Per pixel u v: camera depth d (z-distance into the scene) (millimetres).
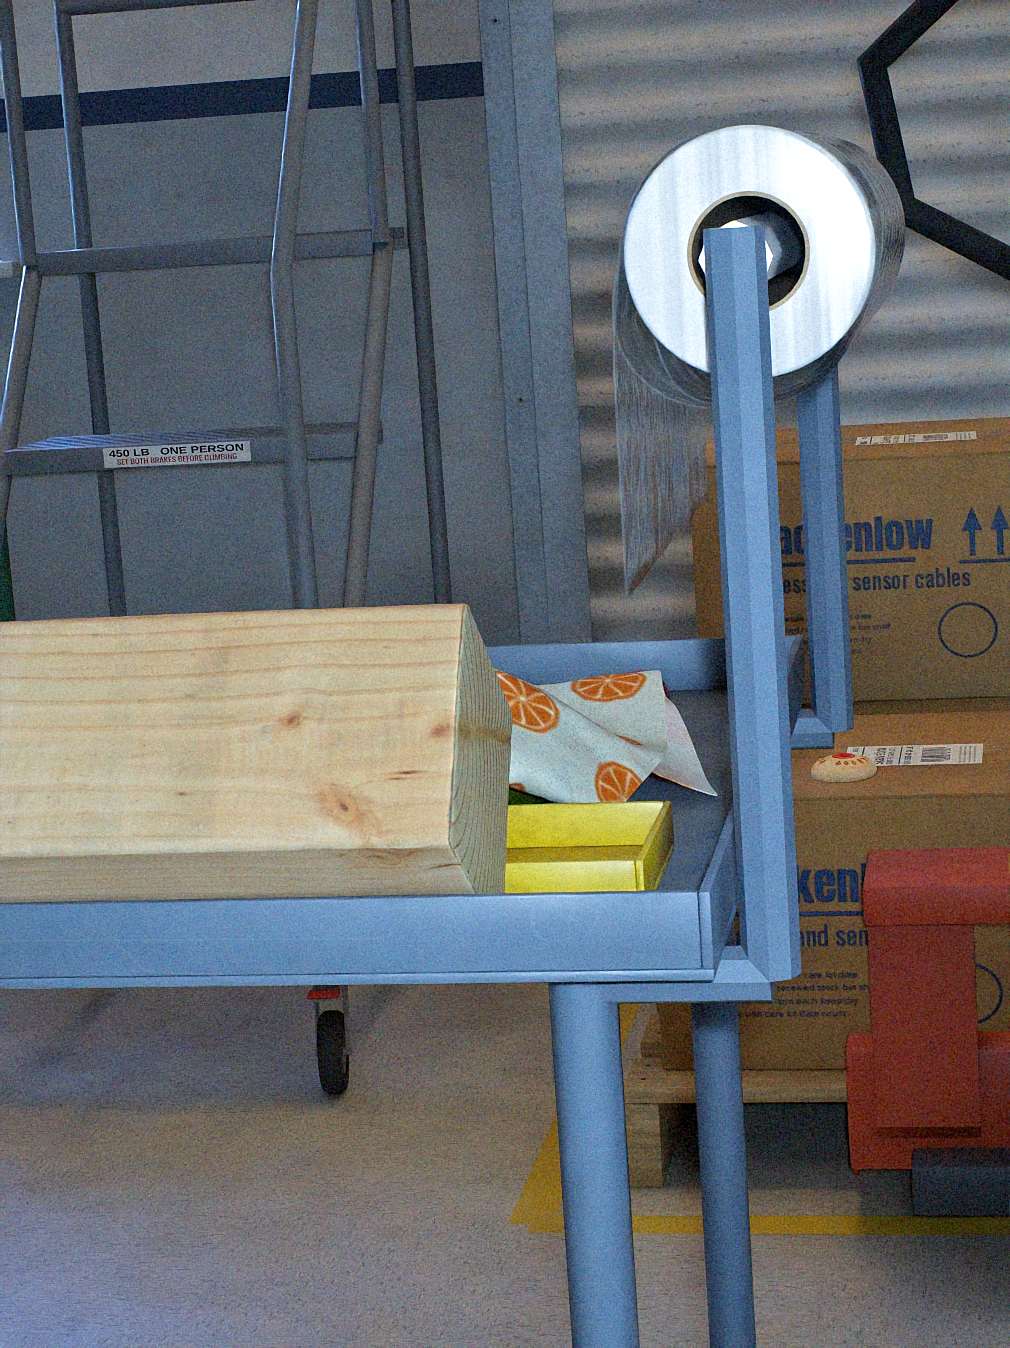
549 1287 2598
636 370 3890
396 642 874
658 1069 2870
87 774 872
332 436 3442
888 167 2217
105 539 3975
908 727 3084
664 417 3896
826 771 2839
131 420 4079
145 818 861
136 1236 2800
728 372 856
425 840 841
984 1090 2607
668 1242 2688
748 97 3779
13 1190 2958
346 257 3972
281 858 857
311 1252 2726
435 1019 3469
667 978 865
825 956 2806
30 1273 2721
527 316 3930
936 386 3805
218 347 4033
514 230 3909
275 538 4073
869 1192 2783
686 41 3782
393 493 4028
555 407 3880
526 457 3969
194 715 875
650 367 3886
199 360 4042
